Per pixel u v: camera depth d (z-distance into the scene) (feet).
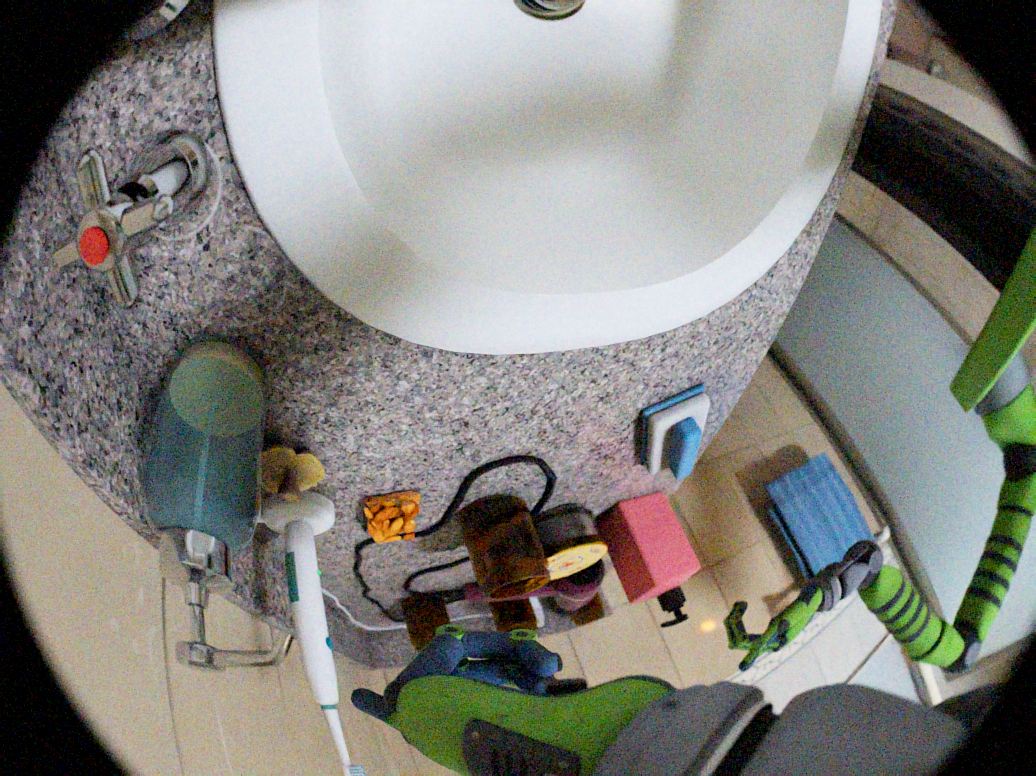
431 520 1.356
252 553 1.039
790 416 4.524
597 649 2.591
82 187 0.168
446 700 0.363
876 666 2.489
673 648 2.615
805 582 3.019
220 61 0.258
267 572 1.117
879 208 4.527
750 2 0.538
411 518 1.199
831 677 2.304
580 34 0.722
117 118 0.229
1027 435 0.993
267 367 0.705
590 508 1.699
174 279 0.481
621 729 0.273
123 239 0.241
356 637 2.101
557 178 1.002
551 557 1.452
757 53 0.633
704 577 3.050
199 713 0.447
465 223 0.838
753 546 3.277
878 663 2.510
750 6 0.548
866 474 3.811
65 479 0.309
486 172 0.937
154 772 0.212
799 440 4.266
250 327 0.627
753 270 0.894
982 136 1.258
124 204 0.231
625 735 0.253
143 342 0.520
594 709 0.301
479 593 1.926
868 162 2.045
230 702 0.595
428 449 1.065
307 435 0.880
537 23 0.677
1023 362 0.998
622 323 0.897
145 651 0.383
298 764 0.730
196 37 0.220
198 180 0.373
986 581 0.994
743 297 1.016
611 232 0.948
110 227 0.217
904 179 1.762
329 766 0.923
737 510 3.534
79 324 0.337
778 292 1.048
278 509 0.960
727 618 1.449
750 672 2.438
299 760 0.759
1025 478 0.990
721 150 0.857
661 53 0.781
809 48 0.499
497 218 0.904
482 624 2.580
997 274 1.241
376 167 0.618
